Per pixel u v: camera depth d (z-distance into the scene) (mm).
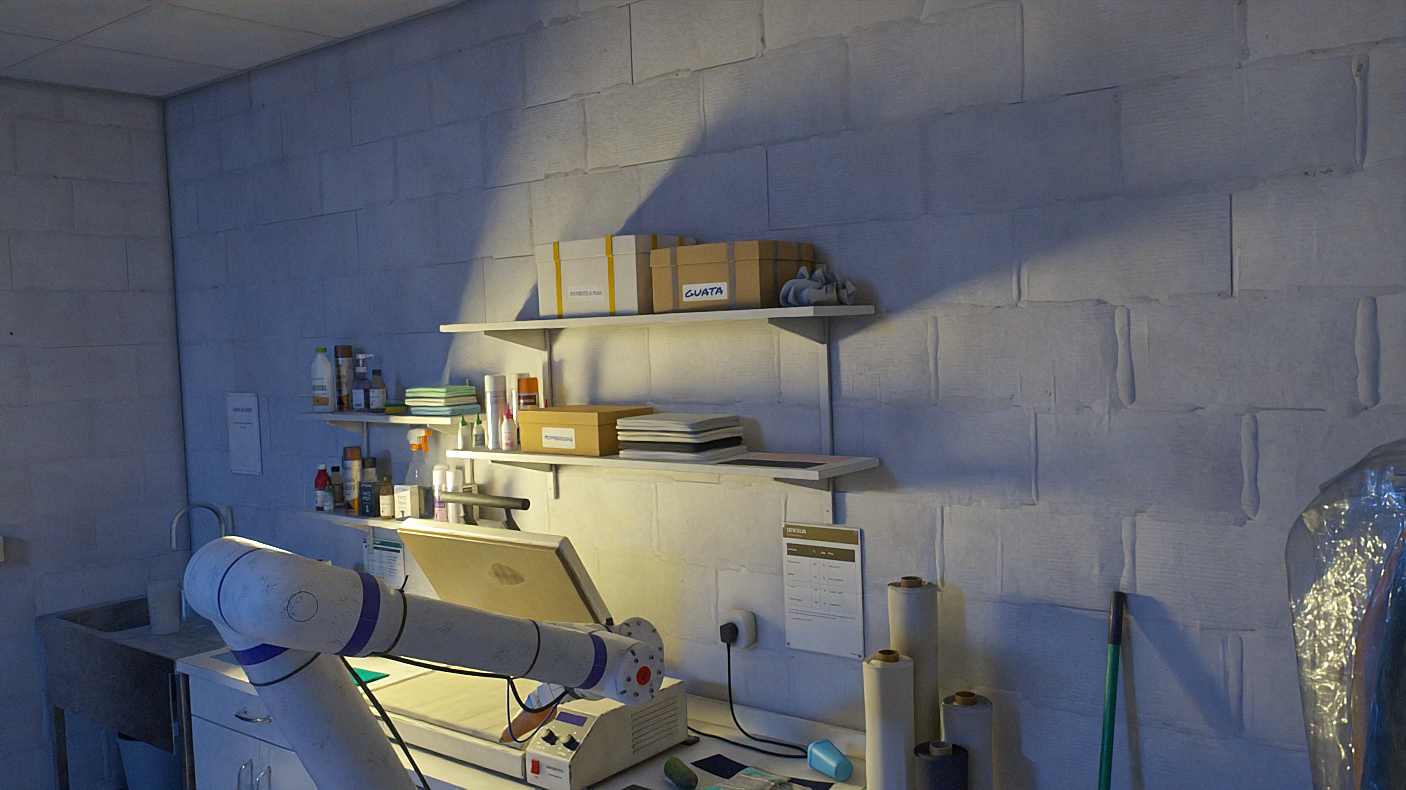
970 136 2385
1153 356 2183
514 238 3272
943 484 2476
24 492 4089
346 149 3747
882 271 2535
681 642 2976
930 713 2395
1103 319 2237
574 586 2707
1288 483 2050
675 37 2858
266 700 1592
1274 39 2017
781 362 2721
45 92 4139
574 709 2575
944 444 2469
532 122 3196
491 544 2797
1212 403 2121
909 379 2511
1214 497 2130
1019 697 2398
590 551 3162
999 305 2370
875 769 2321
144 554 4423
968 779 2321
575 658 1737
